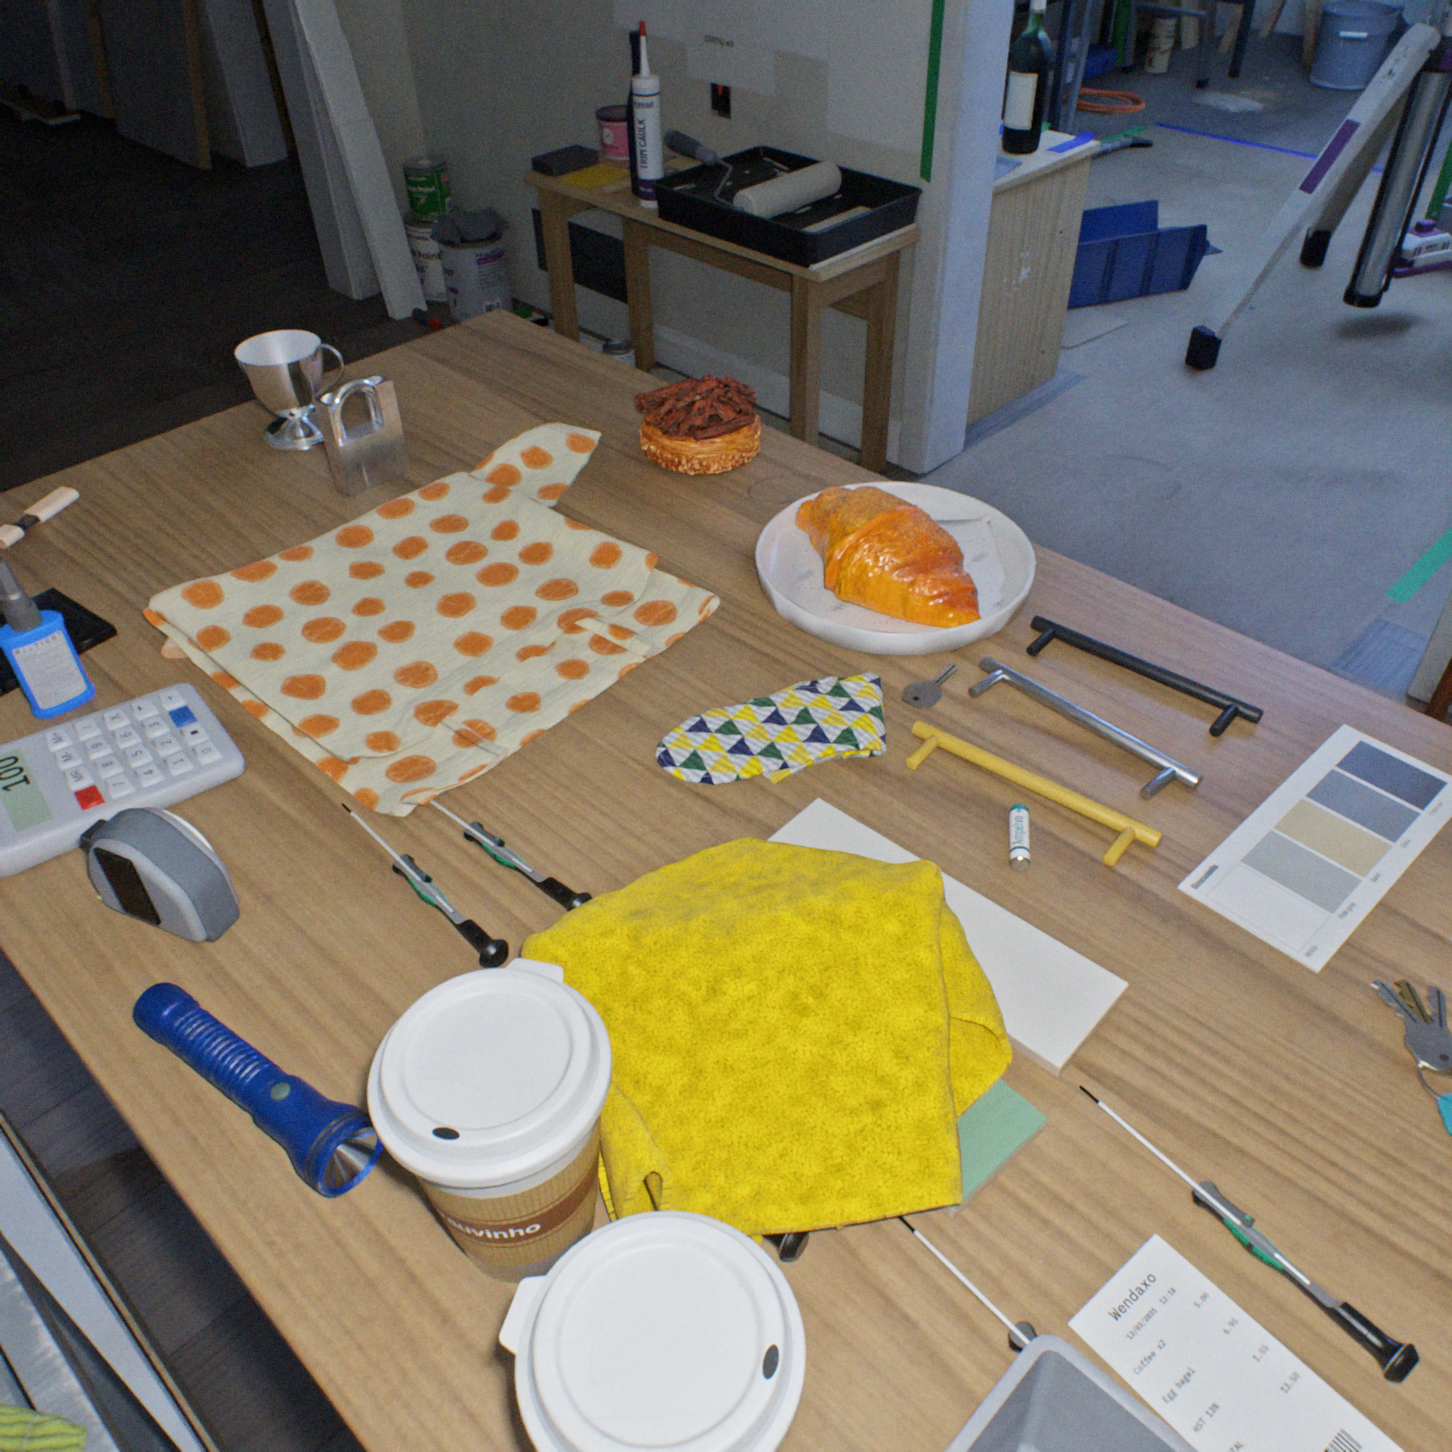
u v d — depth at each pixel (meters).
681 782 0.741
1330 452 2.542
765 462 1.032
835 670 0.820
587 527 0.916
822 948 0.580
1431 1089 0.571
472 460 1.043
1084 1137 0.561
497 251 3.015
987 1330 0.497
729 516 0.969
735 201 2.145
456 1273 0.518
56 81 4.477
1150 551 2.275
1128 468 2.505
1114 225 3.229
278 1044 0.605
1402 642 2.059
